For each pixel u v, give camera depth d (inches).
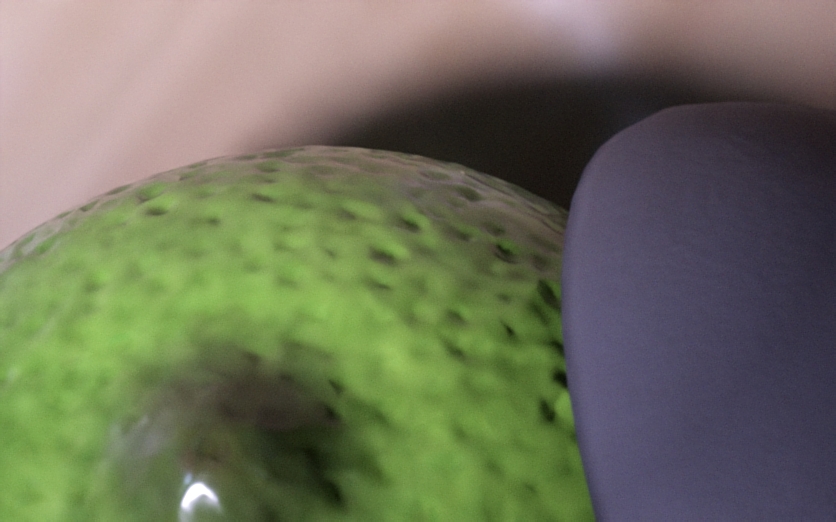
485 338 3.14
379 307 3.16
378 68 4.36
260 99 4.36
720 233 2.87
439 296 3.18
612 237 2.92
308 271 3.21
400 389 3.07
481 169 4.42
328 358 3.10
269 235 3.27
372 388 3.07
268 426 2.95
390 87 4.37
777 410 2.66
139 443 2.99
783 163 3.00
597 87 4.39
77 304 3.24
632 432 2.69
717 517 2.60
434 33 4.35
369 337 3.12
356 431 3.01
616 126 4.42
